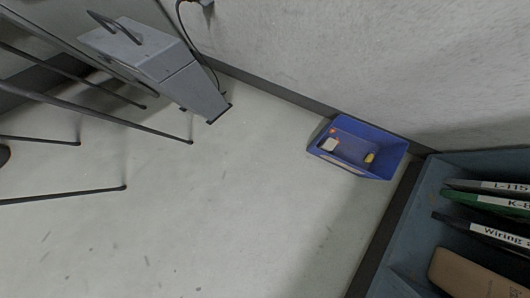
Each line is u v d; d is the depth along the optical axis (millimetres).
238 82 691
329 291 409
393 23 233
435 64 257
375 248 429
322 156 505
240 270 422
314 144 464
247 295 402
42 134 568
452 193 389
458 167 449
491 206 325
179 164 536
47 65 348
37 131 572
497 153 329
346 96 444
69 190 493
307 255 440
